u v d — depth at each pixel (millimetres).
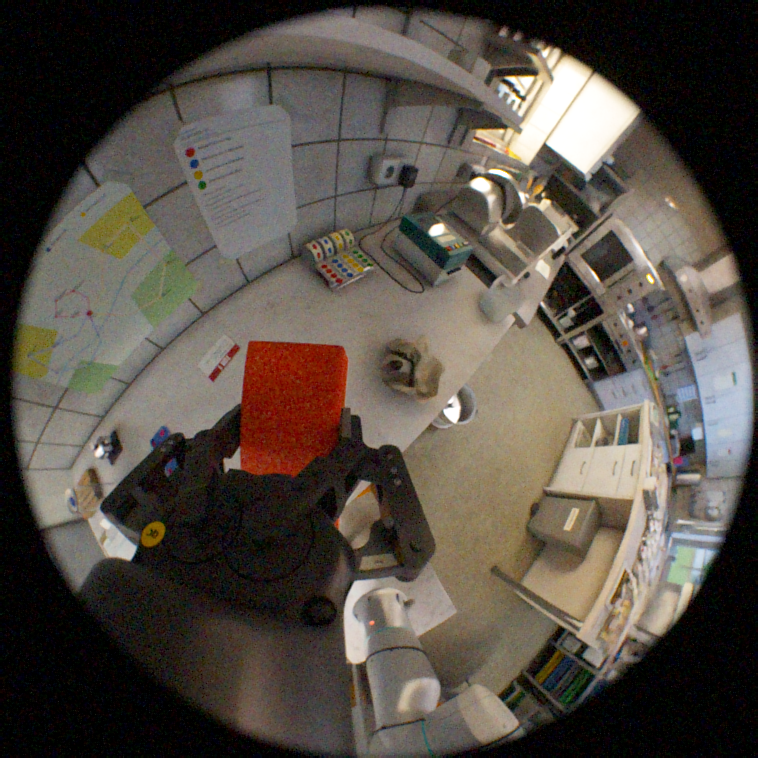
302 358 116
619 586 366
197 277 302
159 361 330
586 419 1572
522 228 528
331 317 457
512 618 1015
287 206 332
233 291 416
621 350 1339
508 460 1444
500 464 1419
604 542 814
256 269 421
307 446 113
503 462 1429
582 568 808
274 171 239
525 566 1203
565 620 433
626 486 733
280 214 338
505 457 1445
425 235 445
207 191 184
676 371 1028
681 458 976
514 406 1596
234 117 106
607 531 859
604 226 854
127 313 203
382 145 311
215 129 105
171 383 328
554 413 1709
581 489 1076
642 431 849
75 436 162
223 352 377
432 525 1191
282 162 232
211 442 79
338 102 167
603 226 861
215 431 90
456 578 1095
